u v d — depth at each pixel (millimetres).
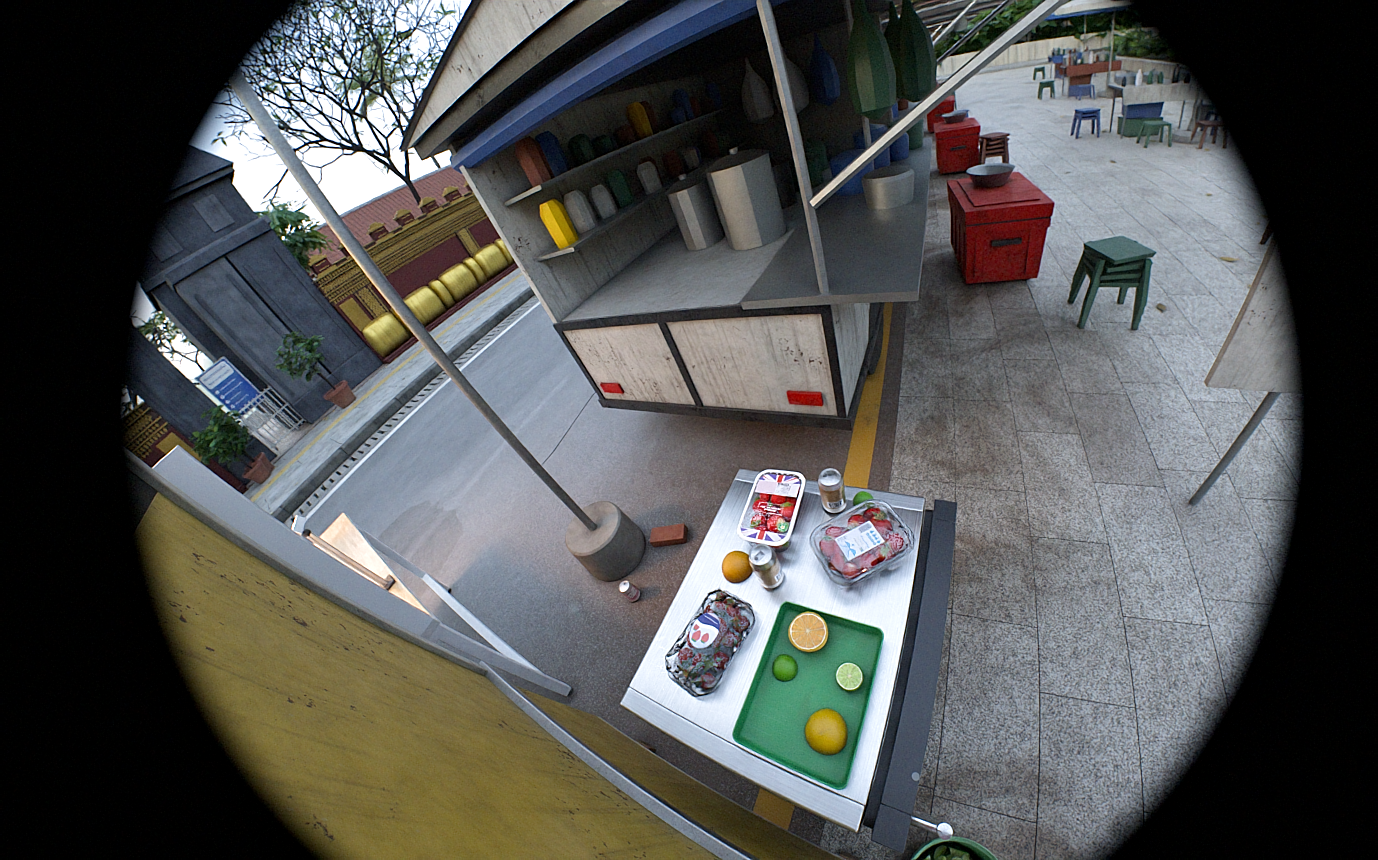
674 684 671
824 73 2526
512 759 464
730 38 1861
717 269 1944
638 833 441
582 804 445
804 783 500
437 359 1204
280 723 221
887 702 545
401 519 2980
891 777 473
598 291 2356
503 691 789
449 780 316
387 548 1885
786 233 2035
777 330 1553
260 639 302
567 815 390
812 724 536
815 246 1239
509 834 286
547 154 1820
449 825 249
